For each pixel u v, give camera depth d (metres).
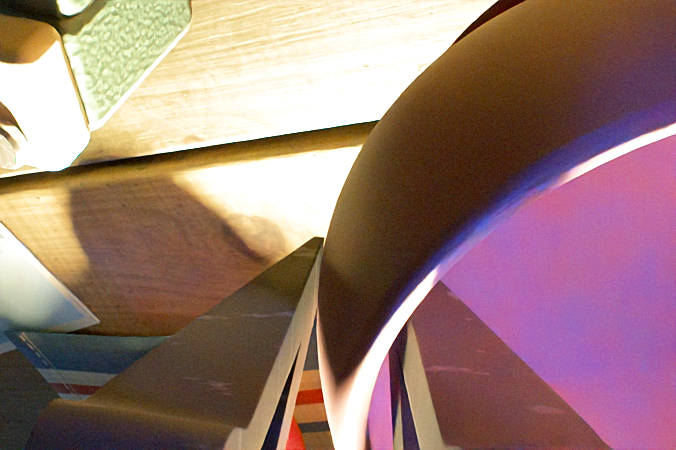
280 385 0.162
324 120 0.341
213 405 0.143
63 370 0.512
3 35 0.278
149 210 0.408
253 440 0.145
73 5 0.284
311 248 0.185
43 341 0.499
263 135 0.358
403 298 0.154
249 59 0.337
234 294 0.169
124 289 0.450
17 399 0.558
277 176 0.366
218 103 0.356
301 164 0.358
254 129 0.356
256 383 0.148
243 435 0.136
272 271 0.177
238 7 0.325
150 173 0.395
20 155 0.291
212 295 0.427
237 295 0.169
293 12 0.318
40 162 0.295
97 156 0.400
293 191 0.368
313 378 0.432
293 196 0.370
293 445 0.419
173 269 0.426
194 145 0.375
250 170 0.370
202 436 0.125
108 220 0.423
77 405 0.129
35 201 0.436
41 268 0.464
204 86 0.353
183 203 0.397
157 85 0.362
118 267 0.442
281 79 0.337
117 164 0.410
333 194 0.361
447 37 0.301
